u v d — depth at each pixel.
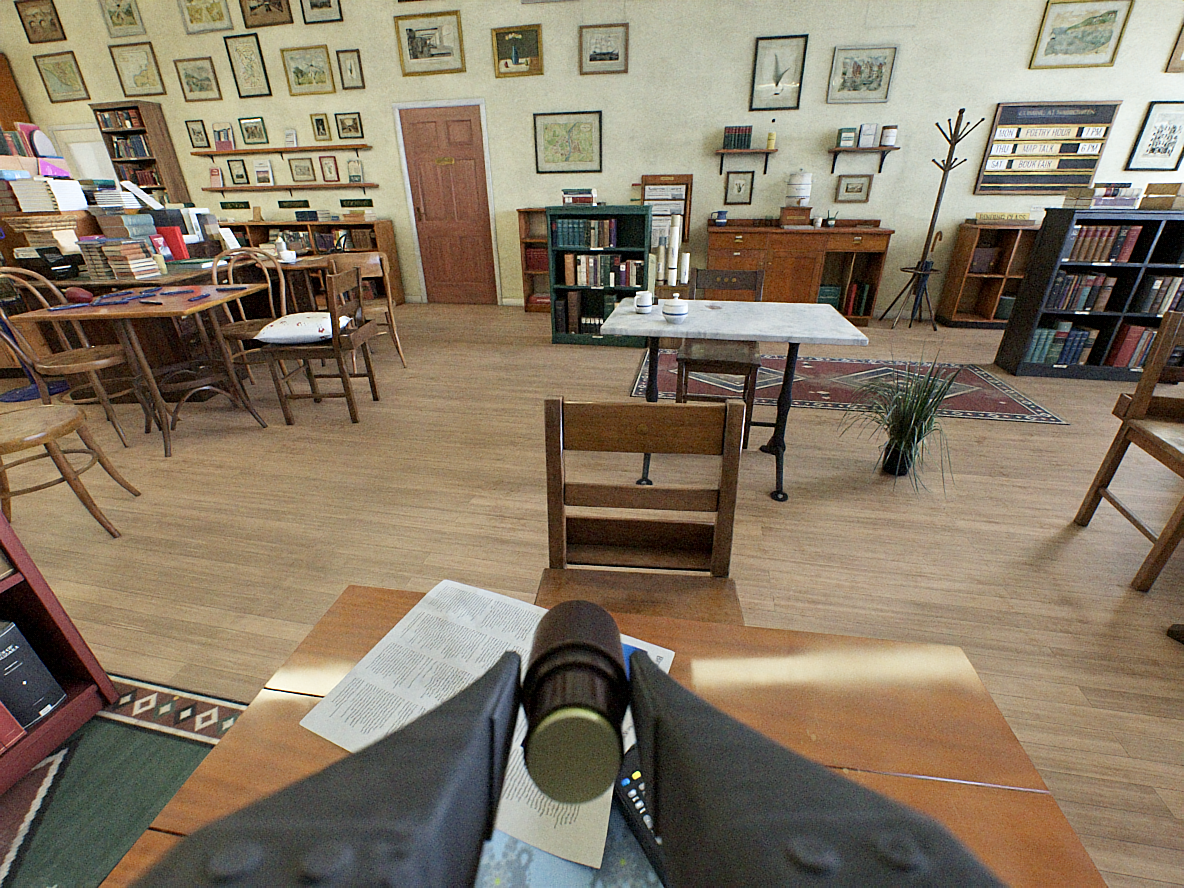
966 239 4.489
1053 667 1.327
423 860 0.052
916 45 4.136
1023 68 4.061
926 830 0.055
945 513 1.980
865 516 1.969
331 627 0.545
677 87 4.600
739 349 2.490
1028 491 2.118
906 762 0.408
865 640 0.522
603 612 0.153
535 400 3.123
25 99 5.906
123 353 2.555
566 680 0.113
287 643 1.430
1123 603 1.530
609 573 1.024
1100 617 1.481
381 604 0.576
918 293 4.554
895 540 1.830
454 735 0.078
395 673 0.491
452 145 5.216
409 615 0.559
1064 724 1.183
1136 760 1.101
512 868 0.345
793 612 1.521
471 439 2.630
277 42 5.093
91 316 2.118
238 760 0.414
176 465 2.401
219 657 1.386
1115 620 1.470
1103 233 3.019
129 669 1.349
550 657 0.125
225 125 5.551
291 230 5.660
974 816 0.371
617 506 0.997
